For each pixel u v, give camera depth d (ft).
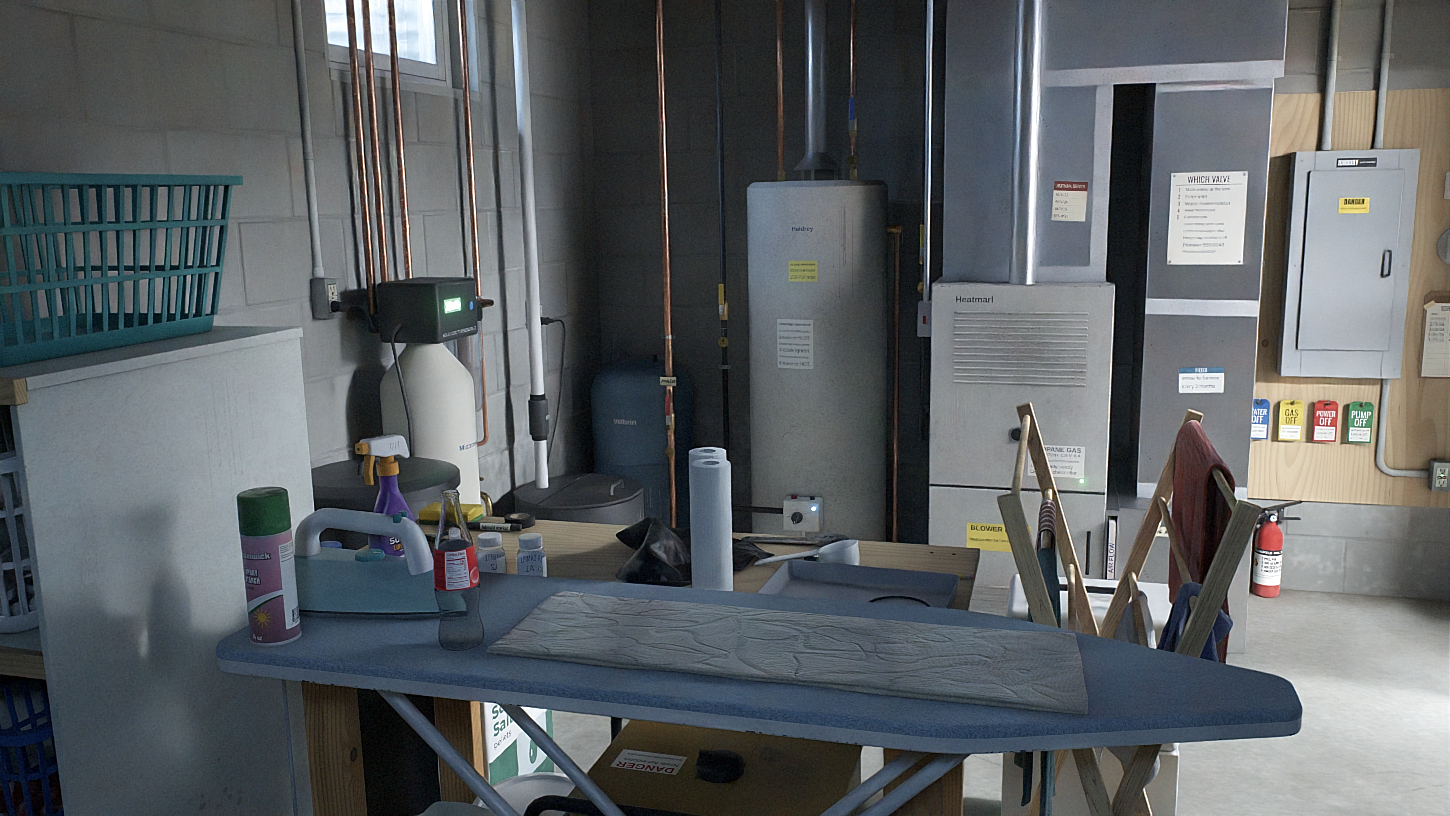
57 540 5.222
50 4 7.032
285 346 6.723
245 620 6.463
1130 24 11.244
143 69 7.746
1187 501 6.509
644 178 15.089
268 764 6.694
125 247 7.643
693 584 6.281
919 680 4.500
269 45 8.980
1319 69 12.729
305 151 9.395
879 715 4.263
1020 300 11.615
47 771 5.508
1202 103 11.371
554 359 14.235
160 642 5.849
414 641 5.063
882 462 13.600
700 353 15.308
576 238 14.773
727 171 14.769
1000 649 4.811
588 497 12.616
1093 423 11.633
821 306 12.817
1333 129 12.752
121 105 7.574
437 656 4.892
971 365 11.866
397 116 10.450
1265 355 13.356
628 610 5.346
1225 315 11.656
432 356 10.099
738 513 15.567
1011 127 11.717
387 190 10.592
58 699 5.255
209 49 8.336
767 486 13.505
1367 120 12.645
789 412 13.131
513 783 8.004
